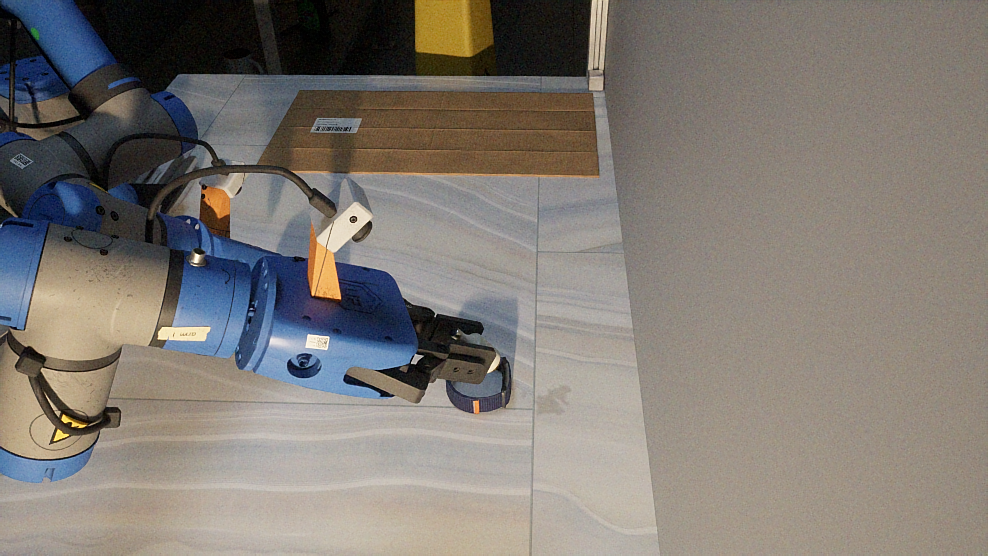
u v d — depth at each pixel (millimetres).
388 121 1314
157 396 841
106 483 754
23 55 3398
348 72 3213
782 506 349
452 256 1027
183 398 838
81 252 456
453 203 1124
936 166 219
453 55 1576
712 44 511
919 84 229
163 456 778
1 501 740
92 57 738
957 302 206
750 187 412
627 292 964
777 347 361
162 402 834
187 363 879
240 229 1081
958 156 207
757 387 392
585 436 790
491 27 1630
